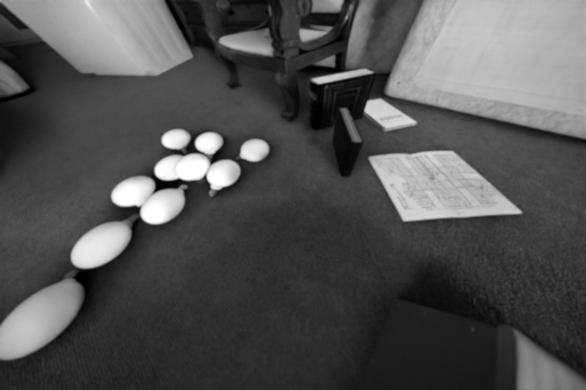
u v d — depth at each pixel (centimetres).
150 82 131.3
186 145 67.8
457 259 36.6
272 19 50.8
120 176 60.4
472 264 35.8
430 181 50.3
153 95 112.2
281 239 41.7
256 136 72.8
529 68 56.8
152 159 66.0
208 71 142.8
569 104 54.8
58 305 30.4
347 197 49.0
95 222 47.9
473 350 15.1
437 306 31.5
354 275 35.6
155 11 138.9
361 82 61.3
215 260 39.2
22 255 42.5
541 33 52.7
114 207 51.2
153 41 138.4
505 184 49.0
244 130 76.6
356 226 42.9
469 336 16.2
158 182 57.3
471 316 30.3
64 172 63.6
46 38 122.6
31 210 52.1
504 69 60.1
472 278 34.1
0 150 76.5
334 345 28.8
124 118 91.5
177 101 103.2
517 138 62.5
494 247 37.8
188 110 93.9
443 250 37.9
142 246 42.4
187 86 120.5
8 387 27.6
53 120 94.7
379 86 101.8
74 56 131.4
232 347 29.3
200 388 26.4
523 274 34.1
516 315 30.0
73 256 35.8
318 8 77.4
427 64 71.4
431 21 65.4
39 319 28.6
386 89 84.8
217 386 26.4
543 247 37.2
